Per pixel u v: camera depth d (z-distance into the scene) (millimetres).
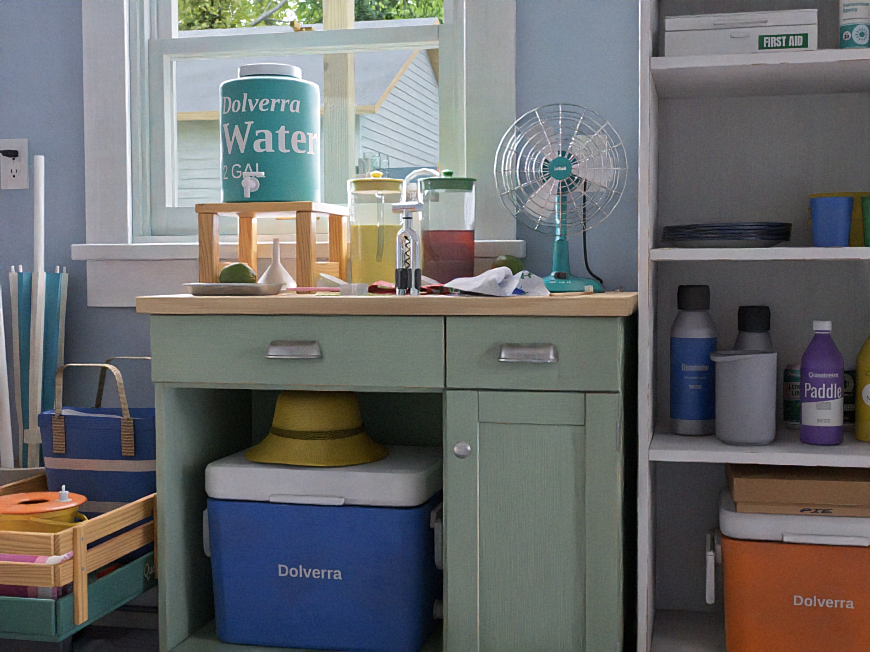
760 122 2279
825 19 2243
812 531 1984
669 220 2326
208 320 2081
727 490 2196
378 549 2098
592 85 2372
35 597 1925
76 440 2333
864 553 1970
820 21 2245
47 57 2641
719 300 2312
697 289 2135
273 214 2357
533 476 1970
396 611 2101
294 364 2048
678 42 2003
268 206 2236
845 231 1977
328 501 2093
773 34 1968
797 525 1989
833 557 1982
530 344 1943
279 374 2055
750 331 2175
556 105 2390
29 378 2573
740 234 2039
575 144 2381
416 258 2014
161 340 2103
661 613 2332
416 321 1995
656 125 2237
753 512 1994
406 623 2102
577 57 2376
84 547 1938
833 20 2240
